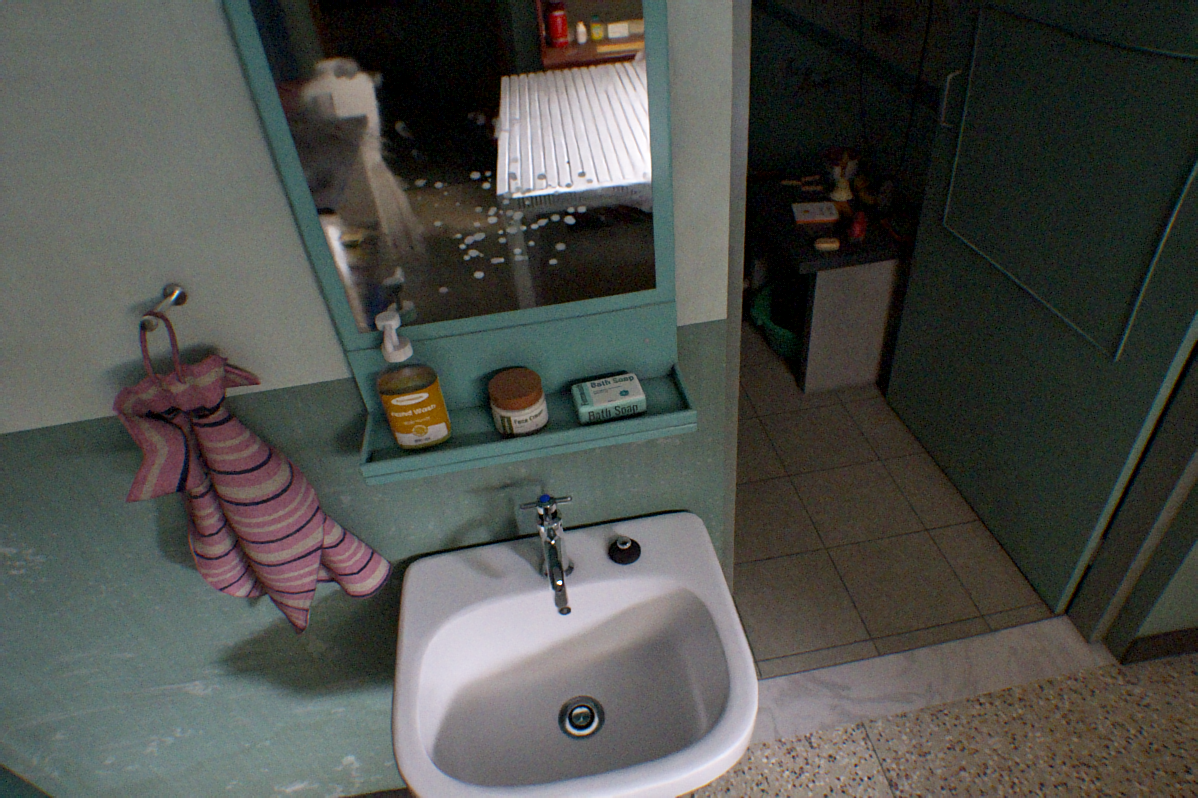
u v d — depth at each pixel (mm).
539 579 1047
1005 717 1633
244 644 1186
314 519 908
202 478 790
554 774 963
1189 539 1448
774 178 3379
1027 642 1775
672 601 1046
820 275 2313
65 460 920
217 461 800
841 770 1583
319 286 831
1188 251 1262
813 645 1829
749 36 793
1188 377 1346
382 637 1224
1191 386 1343
